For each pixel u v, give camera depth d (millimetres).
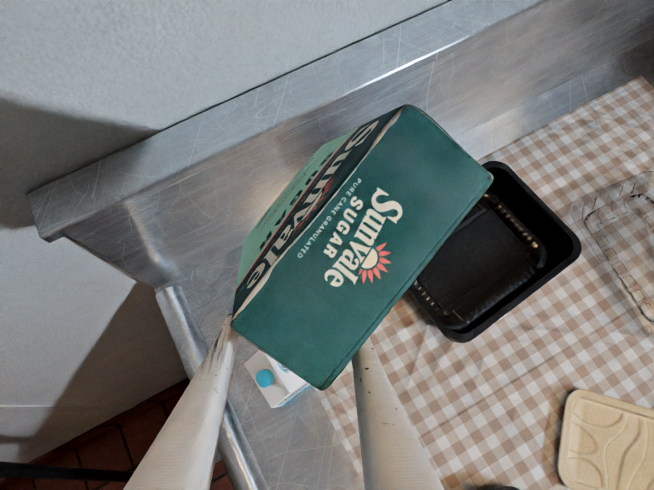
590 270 617
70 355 756
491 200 659
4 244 437
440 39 428
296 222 159
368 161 132
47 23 280
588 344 582
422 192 136
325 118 478
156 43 331
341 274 136
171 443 113
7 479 1298
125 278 619
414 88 515
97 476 935
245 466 527
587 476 527
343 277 136
